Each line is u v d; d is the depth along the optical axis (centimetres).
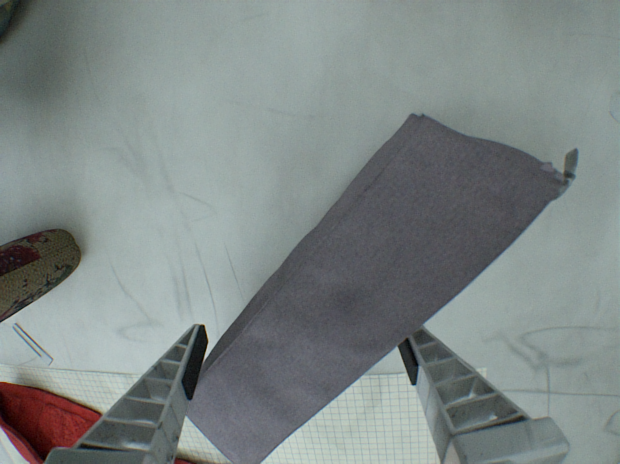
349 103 15.4
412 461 20.1
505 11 13.2
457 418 10.4
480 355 17.5
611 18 12.3
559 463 8.3
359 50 14.8
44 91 18.0
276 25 15.1
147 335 21.1
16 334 23.8
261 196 17.3
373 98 15.2
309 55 15.2
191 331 14.8
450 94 14.6
